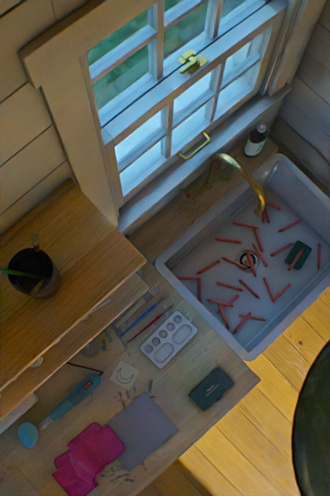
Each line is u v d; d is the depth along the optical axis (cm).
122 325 164.5
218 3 101.4
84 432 155.9
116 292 126.7
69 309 95.6
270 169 181.0
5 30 55.6
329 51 140.7
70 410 157.8
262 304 189.4
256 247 193.5
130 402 158.6
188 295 166.9
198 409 158.1
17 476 152.4
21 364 93.1
